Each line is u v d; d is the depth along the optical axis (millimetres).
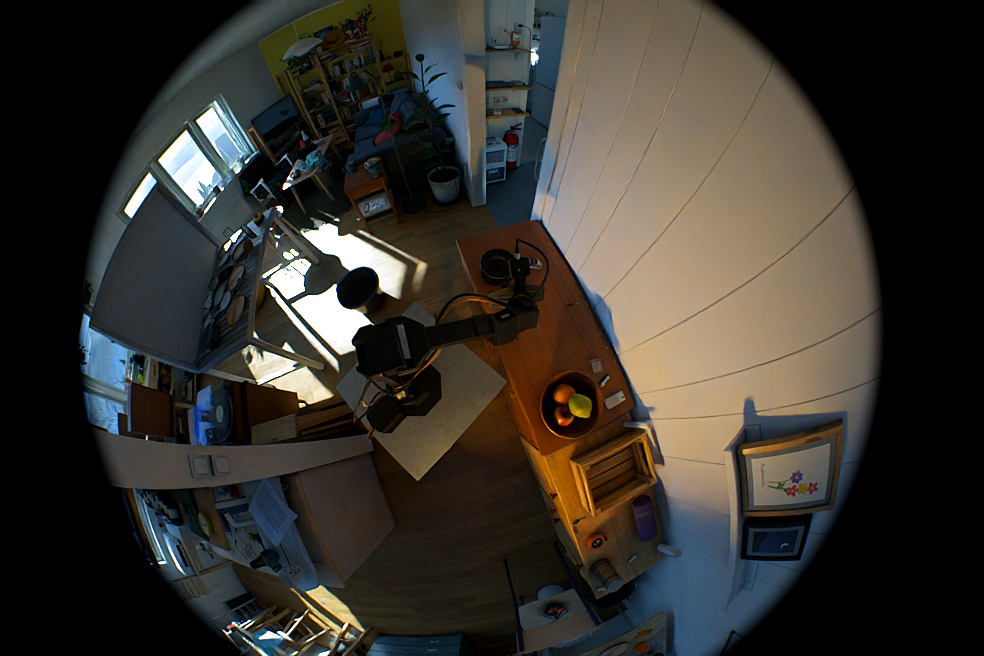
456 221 1964
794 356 152
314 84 1549
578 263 821
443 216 1990
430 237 1907
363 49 1382
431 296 1714
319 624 648
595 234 659
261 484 539
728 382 323
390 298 1718
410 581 1009
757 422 238
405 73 936
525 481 1284
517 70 1183
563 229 826
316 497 696
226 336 809
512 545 1129
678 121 222
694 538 382
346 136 2646
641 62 187
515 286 559
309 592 827
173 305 592
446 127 1776
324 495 751
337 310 1698
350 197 1502
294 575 355
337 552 598
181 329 654
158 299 458
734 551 152
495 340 479
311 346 1599
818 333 96
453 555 1105
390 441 716
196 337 784
